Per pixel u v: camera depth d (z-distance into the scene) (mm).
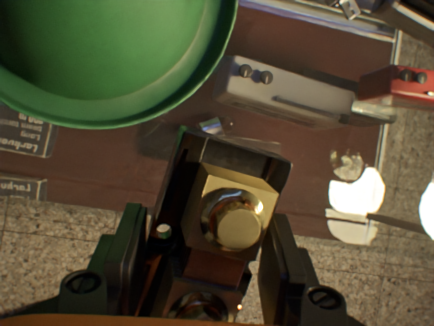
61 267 1243
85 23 271
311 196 902
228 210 134
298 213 1385
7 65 320
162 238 168
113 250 127
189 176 157
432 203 1482
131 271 129
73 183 1247
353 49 918
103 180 819
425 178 1476
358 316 1431
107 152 819
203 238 144
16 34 282
